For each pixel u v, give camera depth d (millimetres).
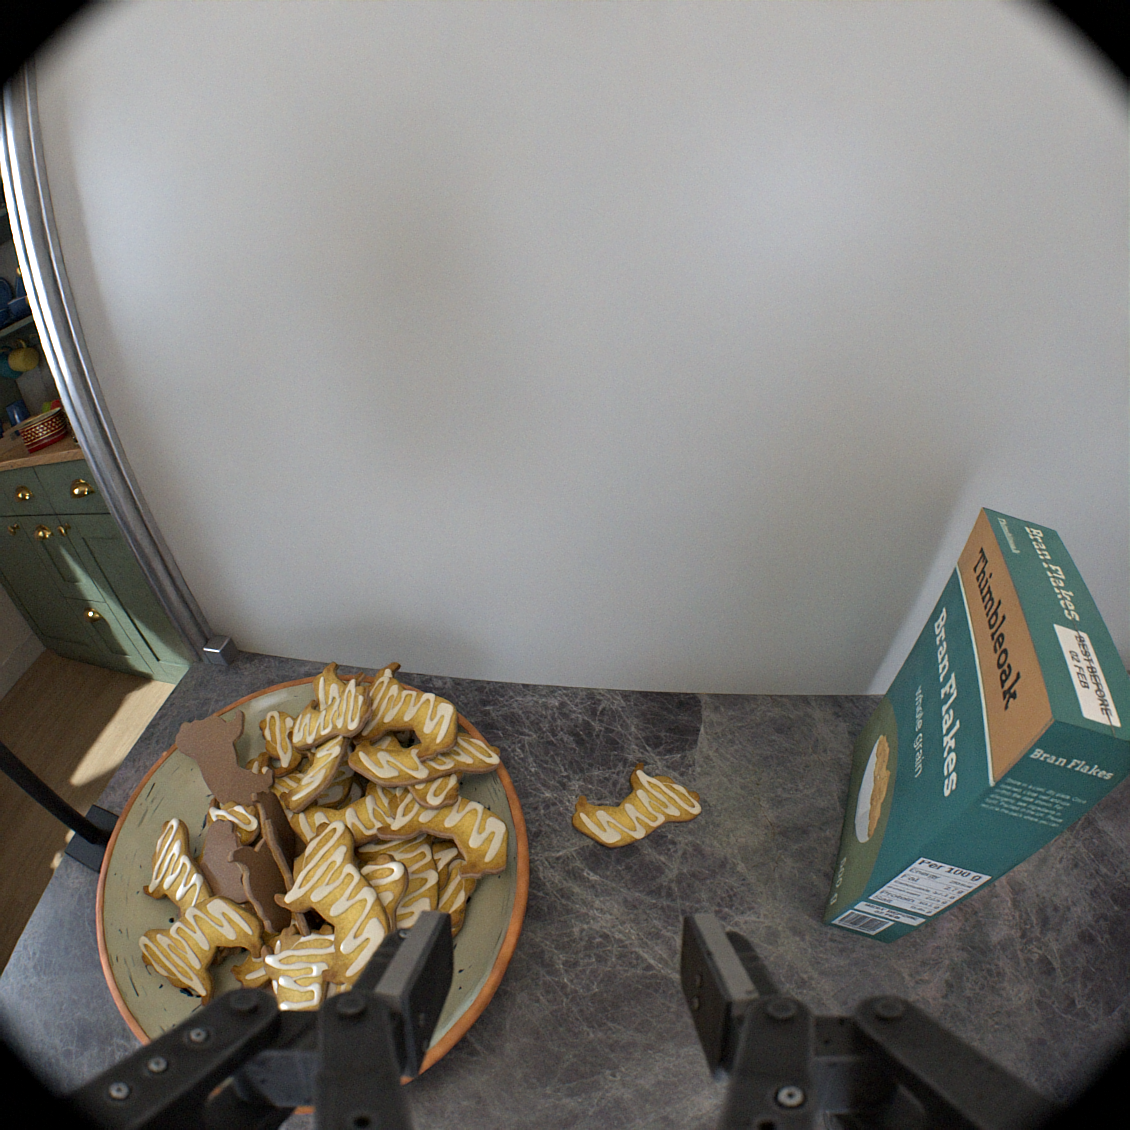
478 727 465
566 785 415
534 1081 225
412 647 495
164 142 218
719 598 417
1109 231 187
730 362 300
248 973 238
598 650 469
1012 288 234
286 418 351
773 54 183
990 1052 188
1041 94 151
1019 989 217
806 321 276
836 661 451
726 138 218
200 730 354
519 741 452
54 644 1303
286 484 389
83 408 323
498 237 266
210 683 496
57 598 1127
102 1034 189
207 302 295
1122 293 208
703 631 442
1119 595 362
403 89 211
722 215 246
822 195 229
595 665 482
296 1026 58
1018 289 233
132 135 210
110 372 330
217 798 328
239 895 263
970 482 323
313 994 214
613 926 314
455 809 309
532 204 253
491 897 299
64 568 1047
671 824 381
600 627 450
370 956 225
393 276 284
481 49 196
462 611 456
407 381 328
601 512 378
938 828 200
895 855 237
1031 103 157
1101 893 252
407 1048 67
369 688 394
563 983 281
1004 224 211
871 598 401
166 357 322
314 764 336
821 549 377
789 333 283
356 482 382
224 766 343
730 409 319
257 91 205
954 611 282
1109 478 294
